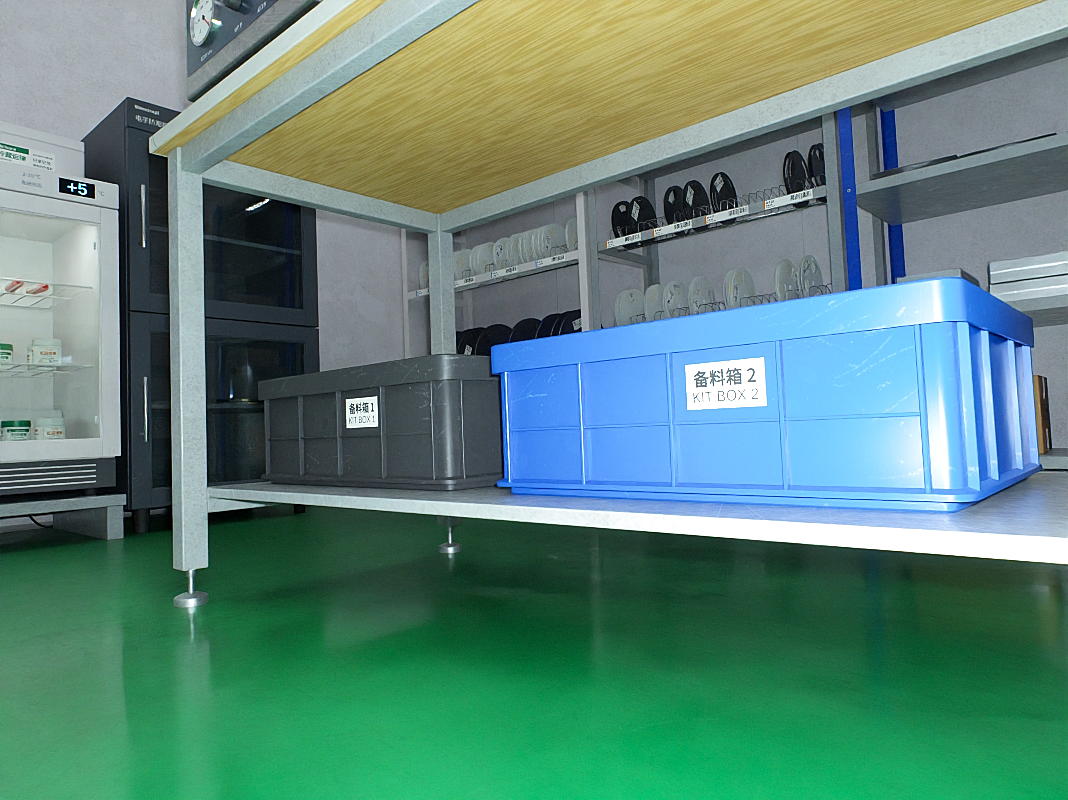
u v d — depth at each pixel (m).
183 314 1.125
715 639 0.832
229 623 0.993
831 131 2.066
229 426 2.684
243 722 0.642
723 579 1.147
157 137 1.137
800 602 0.984
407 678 0.741
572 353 0.734
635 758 0.543
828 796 0.478
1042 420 1.825
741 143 2.612
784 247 2.592
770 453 0.601
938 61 0.899
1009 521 0.469
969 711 0.604
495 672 0.749
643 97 1.034
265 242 2.668
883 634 0.826
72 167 2.079
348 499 0.875
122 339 2.046
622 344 0.692
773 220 2.621
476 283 3.291
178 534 1.113
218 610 1.072
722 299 2.754
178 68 2.703
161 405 2.102
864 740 0.558
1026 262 1.775
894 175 1.928
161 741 0.608
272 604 1.097
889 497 0.531
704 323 0.633
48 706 0.701
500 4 0.794
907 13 0.844
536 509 0.669
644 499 0.692
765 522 0.519
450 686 0.713
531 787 0.505
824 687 0.671
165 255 2.408
